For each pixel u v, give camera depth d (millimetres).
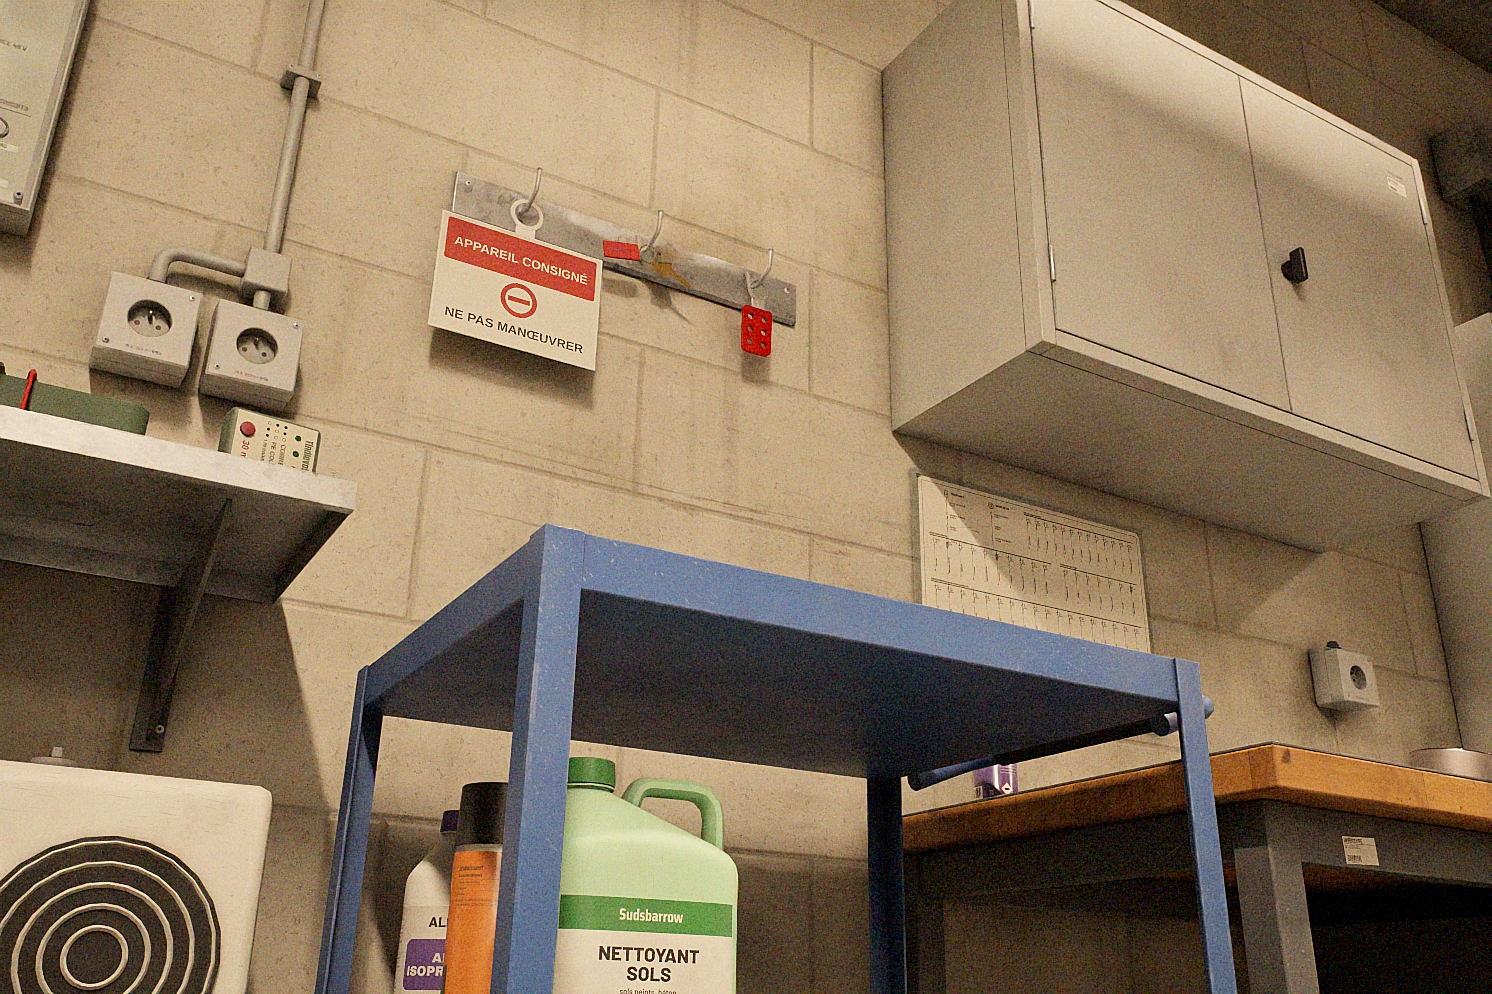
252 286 1333
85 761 1145
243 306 1295
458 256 1458
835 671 1004
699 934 841
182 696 1203
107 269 1294
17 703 1132
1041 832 1331
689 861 855
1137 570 1931
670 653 964
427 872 1068
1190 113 1858
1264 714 1986
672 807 1423
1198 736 1073
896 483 1748
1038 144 1648
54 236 1278
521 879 743
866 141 1938
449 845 1090
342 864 1098
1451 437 1943
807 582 920
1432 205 2817
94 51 1360
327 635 1290
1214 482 1912
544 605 806
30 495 1078
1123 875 1239
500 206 1551
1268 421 1720
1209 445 1793
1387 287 1989
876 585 1673
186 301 1266
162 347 1240
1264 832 1105
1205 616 1988
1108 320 1606
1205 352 1690
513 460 1460
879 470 1740
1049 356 1566
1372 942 1676
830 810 1527
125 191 1329
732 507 1595
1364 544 2270
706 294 1673
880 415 1773
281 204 1380
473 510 1415
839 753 1302
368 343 1414
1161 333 1654
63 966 902
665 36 1794
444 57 1590
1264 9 2710
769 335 1661
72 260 1279
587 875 824
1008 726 1172
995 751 1278
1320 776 1098
